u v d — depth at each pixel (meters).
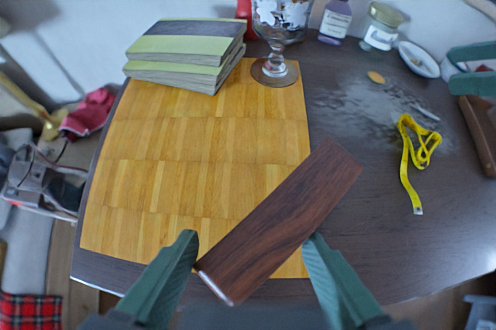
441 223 0.197
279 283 0.185
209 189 0.219
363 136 0.244
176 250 0.116
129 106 0.266
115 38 0.375
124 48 0.408
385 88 0.280
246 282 0.121
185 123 0.250
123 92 0.281
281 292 0.181
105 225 0.203
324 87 0.275
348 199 0.215
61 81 0.472
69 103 0.581
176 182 0.222
